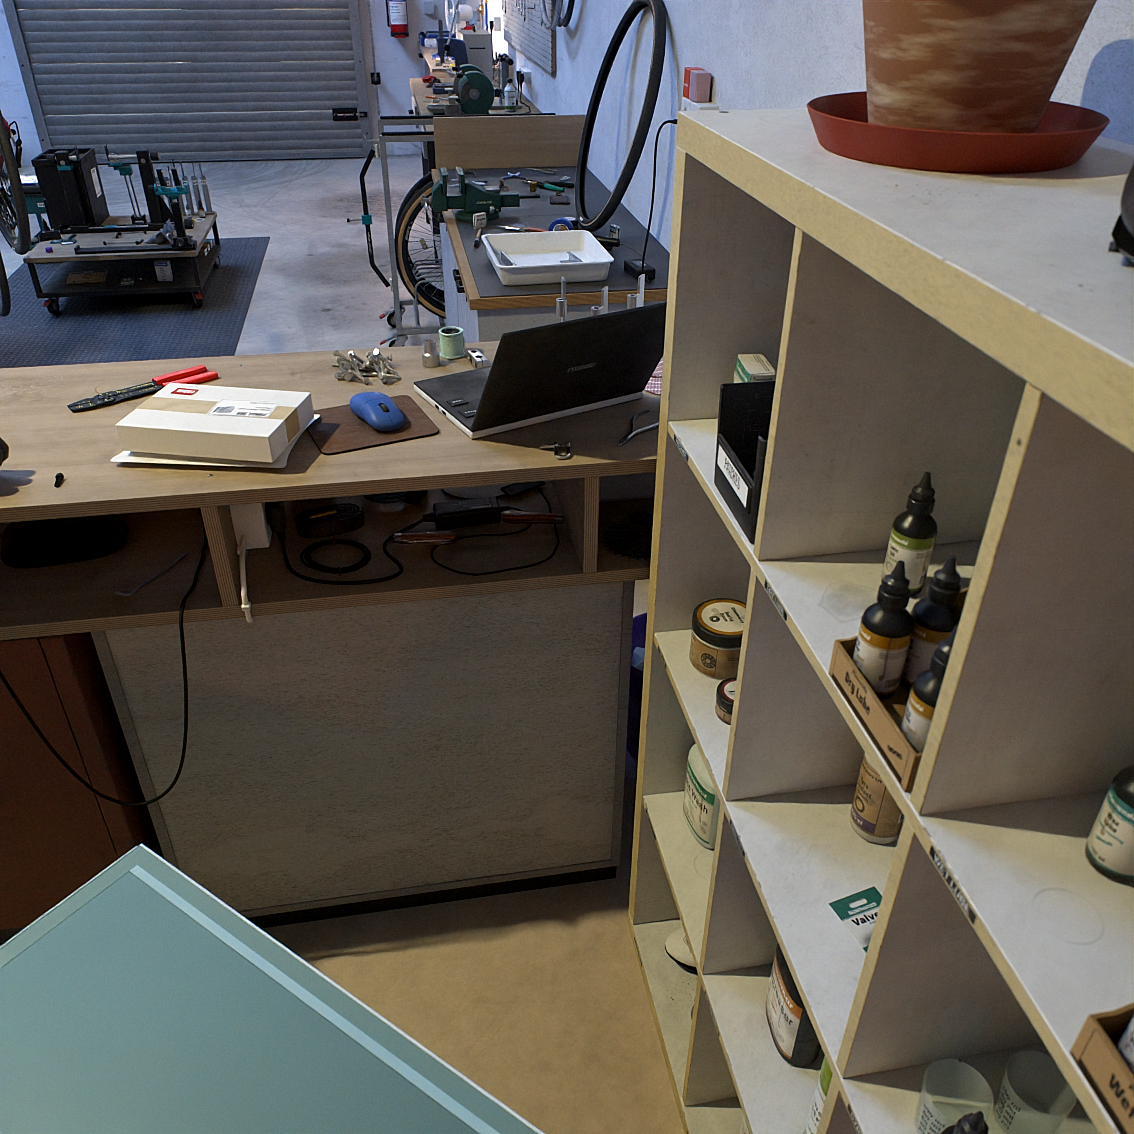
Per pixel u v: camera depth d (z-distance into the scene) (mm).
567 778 1821
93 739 1543
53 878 1687
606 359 1431
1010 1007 891
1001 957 622
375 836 1814
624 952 1864
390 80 8290
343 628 1550
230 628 1512
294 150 8376
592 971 1830
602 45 3560
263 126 8231
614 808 1882
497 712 1702
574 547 1549
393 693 1638
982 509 1022
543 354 1340
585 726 1758
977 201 745
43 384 1616
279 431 1351
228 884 1813
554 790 1832
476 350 1708
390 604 1541
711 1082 1556
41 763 1550
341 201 7099
